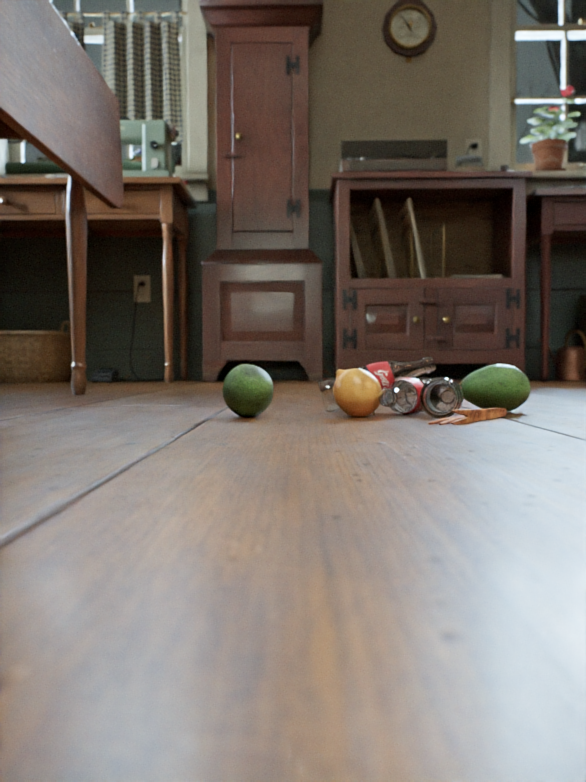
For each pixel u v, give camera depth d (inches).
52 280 129.70
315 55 127.87
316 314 117.69
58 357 116.41
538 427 33.61
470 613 8.52
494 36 126.64
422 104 127.98
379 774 5.21
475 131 128.04
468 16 127.33
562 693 6.46
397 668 7.01
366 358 111.50
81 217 68.59
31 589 9.59
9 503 15.54
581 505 14.93
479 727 5.87
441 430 31.62
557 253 128.55
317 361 117.95
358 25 127.62
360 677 6.81
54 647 7.60
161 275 129.46
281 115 118.49
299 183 118.85
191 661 7.21
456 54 127.61
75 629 8.12
